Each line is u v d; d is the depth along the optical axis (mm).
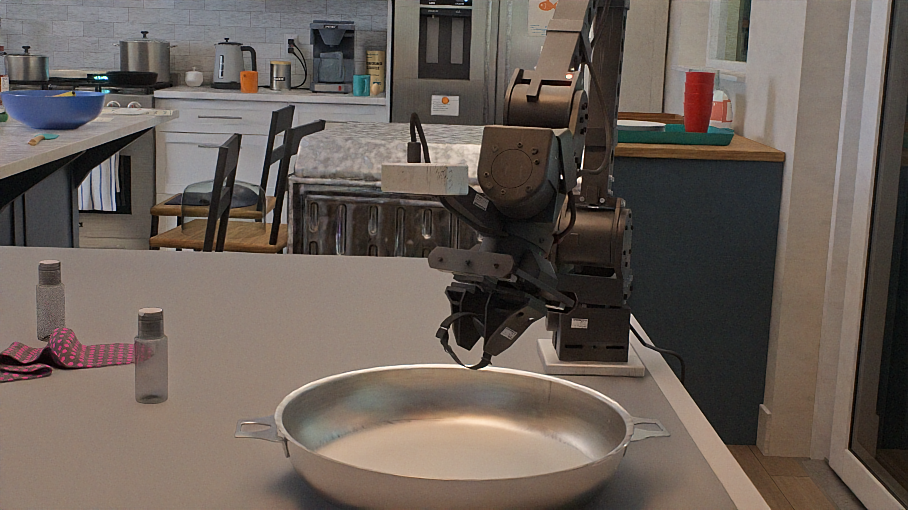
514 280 1021
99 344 1503
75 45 6055
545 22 5269
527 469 1114
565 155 1047
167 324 1621
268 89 5889
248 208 4046
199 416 1251
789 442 3661
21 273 1906
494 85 5319
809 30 3436
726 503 1066
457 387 1234
